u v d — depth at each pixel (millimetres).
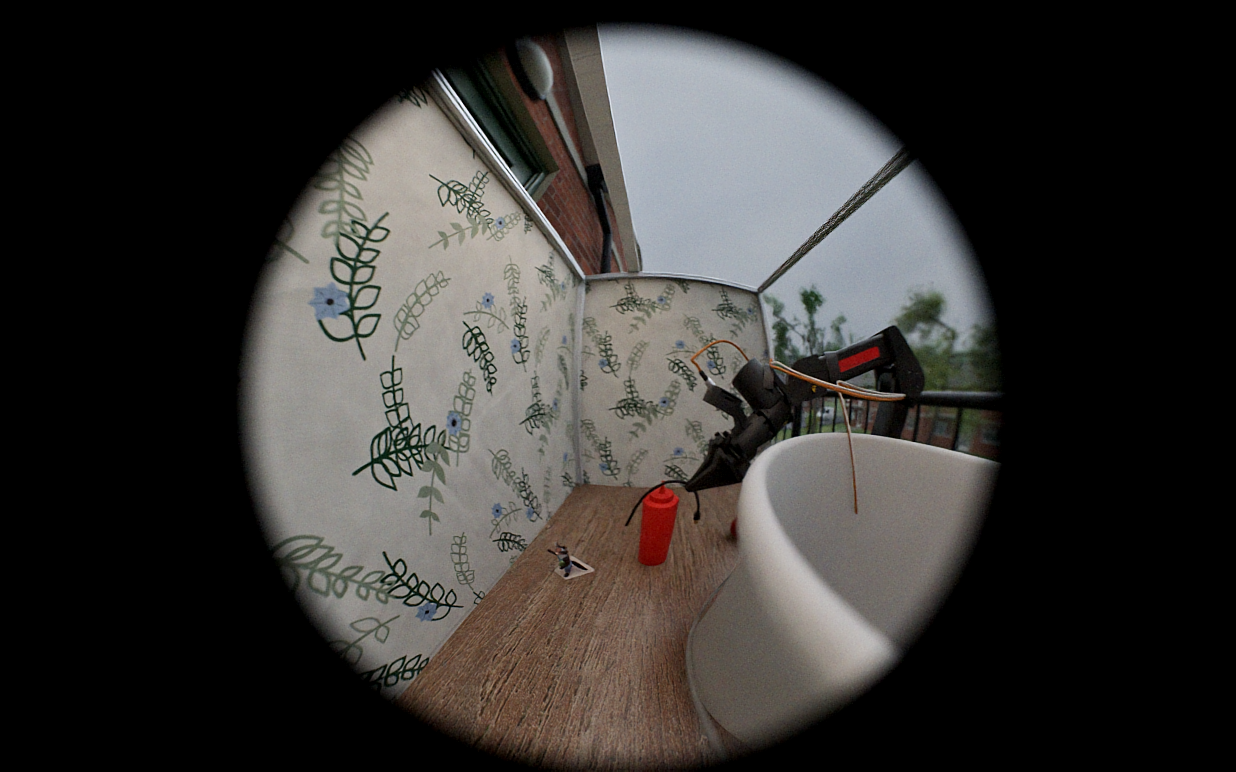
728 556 251
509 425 315
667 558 290
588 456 664
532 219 242
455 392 186
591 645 72
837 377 137
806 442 138
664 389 622
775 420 223
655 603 165
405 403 99
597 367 643
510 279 262
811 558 87
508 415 313
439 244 79
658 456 636
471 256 146
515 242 231
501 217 156
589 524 424
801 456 137
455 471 172
